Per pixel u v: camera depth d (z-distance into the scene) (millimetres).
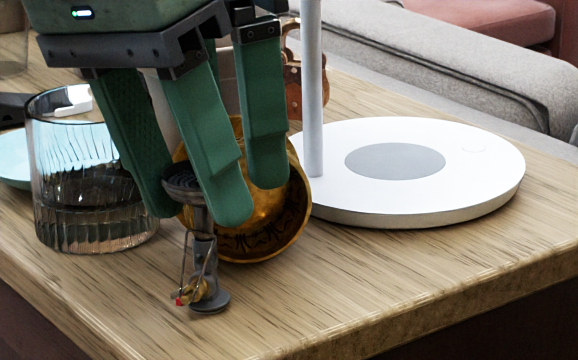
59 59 704
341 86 1145
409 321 771
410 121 1010
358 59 1438
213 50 843
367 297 774
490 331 836
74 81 1168
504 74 1271
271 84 747
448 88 1326
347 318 750
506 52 1315
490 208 875
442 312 786
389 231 861
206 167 685
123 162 737
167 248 841
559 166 963
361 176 908
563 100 1236
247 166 774
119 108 717
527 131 1231
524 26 2980
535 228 862
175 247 842
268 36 735
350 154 947
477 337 830
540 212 886
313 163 904
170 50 637
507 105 1263
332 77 1169
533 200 905
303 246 841
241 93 749
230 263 819
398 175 908
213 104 683
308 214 804
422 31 1398
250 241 824
